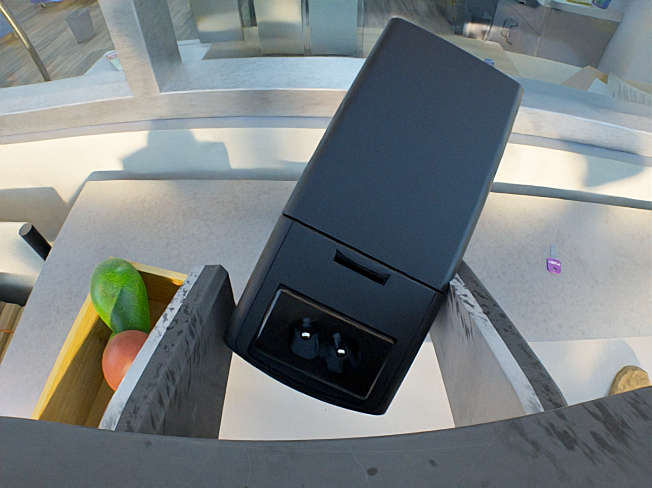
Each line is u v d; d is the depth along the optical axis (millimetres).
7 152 535
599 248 480
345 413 358
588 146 504
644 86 957
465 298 73
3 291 1094
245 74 501
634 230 501
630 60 1281
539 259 468
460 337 74
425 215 80
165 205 522
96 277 310
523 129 499
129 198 531
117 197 533
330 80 487
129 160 560
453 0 2728
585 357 383
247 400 364
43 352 384
